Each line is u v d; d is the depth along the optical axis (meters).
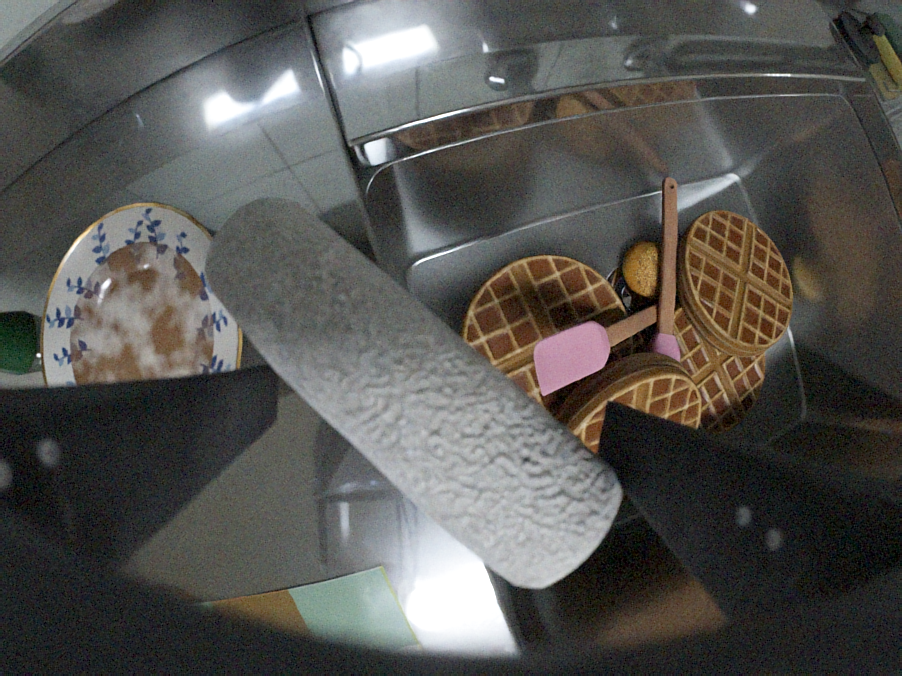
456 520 0.088
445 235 0.418
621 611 0.310
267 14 0.188
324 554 0.192
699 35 0.215
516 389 0.098
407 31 0.205
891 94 0.228
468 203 0.349
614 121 0.262
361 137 0.202
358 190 0.202
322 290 0.095
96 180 0.195
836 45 0.226
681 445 0.072
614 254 0.469
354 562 0.193
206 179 0.198
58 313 0.174
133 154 0.196
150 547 0.188
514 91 0.206
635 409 0.099
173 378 0.069
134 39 0.155
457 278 0.461
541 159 0.300
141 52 0.167
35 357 0.188
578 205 0.458
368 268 0.103
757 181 0.451
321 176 0.200
